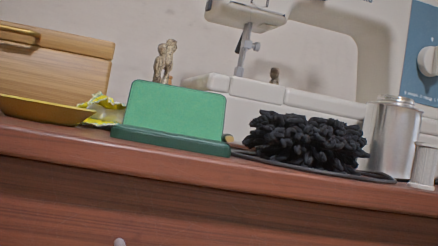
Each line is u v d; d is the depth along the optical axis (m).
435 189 0.528
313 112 0.623
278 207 0.443
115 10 0.870
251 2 0.636
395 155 0.567
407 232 0.479
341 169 0.466
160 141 0.437
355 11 0.675
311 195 0.418
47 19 0.841
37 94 0.650
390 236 0.474
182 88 0.547
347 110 0.634
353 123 0.637
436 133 0.670
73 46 0.661
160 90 0.541
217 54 0.918
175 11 0.896
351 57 0.986
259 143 0.524
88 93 0.669
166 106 0.532
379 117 0.577
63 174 0.397
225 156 0.443
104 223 0.406
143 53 0.885
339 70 0.980
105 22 0.866
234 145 0.602
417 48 0.699
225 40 0.921
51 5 0.842
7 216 0.387
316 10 0.672
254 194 0.438
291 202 0.446
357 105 0.638
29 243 0.392
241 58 0.689
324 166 0.518
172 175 0.388
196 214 0.425
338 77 0.980
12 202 0.387
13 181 0.387
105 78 0.675
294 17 0.733
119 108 0.572
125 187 0.410
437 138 0.672
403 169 0.569
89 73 0.668
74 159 0.370
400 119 0.567
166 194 0.418
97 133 0.463
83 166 0.373
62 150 0.367
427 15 0.702
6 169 0.385
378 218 0.470
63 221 0.398
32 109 0.458
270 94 0.607
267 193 0.409
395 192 0.439
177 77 0.902
